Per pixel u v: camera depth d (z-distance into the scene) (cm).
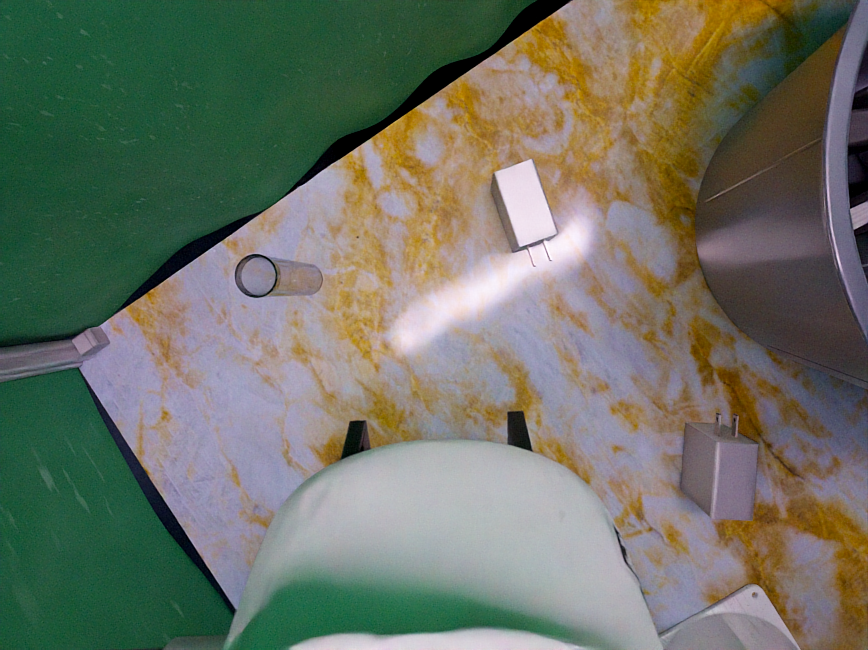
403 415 46.1
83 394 47.3
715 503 38.9
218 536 47.9
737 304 39.4
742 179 34.1
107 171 28.6
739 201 34.4
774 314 34.0
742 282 36.4
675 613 45.4
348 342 46.1
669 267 43.9
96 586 38.9
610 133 43.7
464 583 7.7
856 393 43.4
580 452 45.2
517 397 45.4
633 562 45.4
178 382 47.4
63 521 39.4
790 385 43.7
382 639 5.8
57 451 42.0
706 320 43.9
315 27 28.3
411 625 7.1
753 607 44.4
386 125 129.0
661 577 45.3
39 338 43.9
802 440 43.9
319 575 8.3
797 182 27.0
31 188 26.9
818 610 44.5
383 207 45.3
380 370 46.1
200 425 47.5
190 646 9.3
